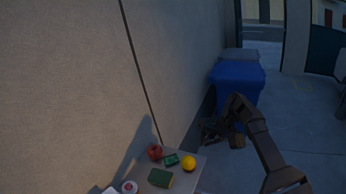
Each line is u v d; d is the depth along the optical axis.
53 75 0.298
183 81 1.033
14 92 0.210
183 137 1.167
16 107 0.217
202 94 1.524
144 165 0.620
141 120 0.656
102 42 0.419
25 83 0.234
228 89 1.302
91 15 0.361
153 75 0.700
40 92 0.272
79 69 0.365
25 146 0.236
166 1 0.707
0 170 0.162
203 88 1.535
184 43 0.979
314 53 2.228
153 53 0.676
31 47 0.232
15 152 0.209
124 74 0.530
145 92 0.659
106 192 0.369
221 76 1.263
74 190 0.359
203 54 1.417
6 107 0.193
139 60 0.595
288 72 2.675
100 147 0.460
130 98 0.576
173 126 0.970
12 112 0.208
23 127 0.234
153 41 0.662
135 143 0.632
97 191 0.445
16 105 0.217
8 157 0.189
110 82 0.476
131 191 0.477
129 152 0.600
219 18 2.110
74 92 0.360
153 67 0.691
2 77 0.178
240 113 0.364
